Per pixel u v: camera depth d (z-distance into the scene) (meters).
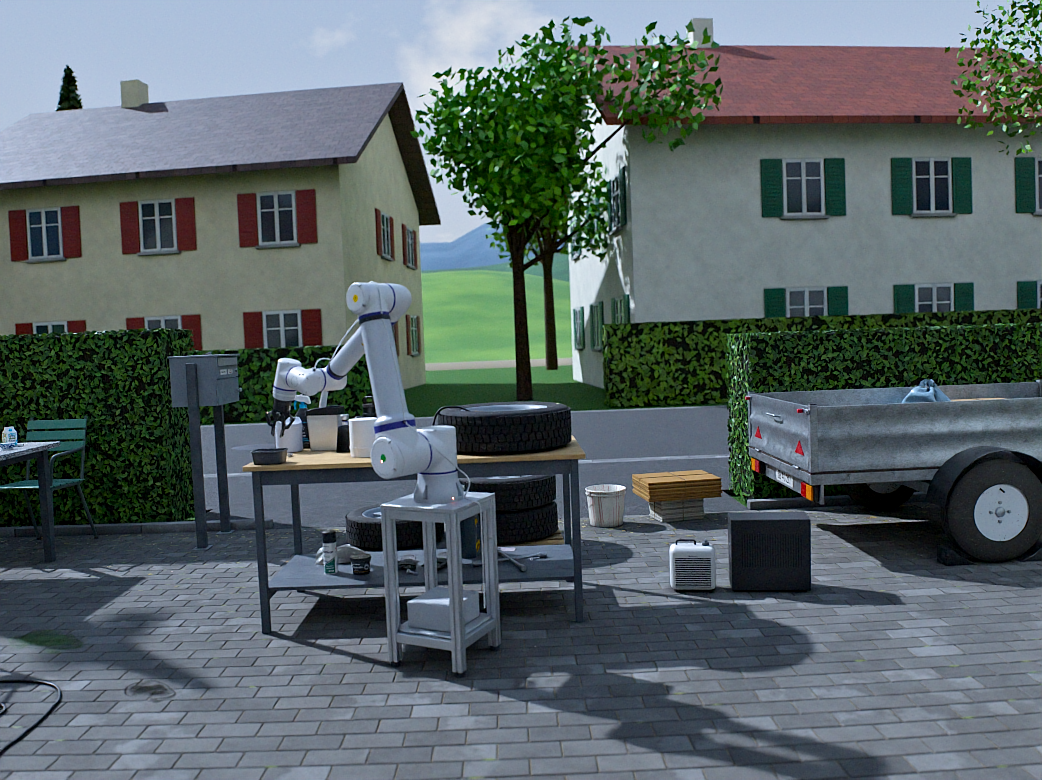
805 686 2.884
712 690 2.889
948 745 2.413
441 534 5.283
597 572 4.420
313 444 4.044
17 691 3.066
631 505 6.137
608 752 2.484
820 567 4.329
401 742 2.597
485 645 3.416
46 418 5.850
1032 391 5.481
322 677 3.138
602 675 3.064
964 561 4.236
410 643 3.177
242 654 3.401
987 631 3.303
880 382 5.876
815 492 4.385
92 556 5.148
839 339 5.857
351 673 3.174
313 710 2.850
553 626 3.613
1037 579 3.934
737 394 6.235
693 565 3.985
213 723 2.769
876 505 5.571
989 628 3.334
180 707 2.899
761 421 5.202
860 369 5.879
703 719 2.677
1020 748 2.367
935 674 2.920
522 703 2.851
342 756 2.518
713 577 3.979
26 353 5.806
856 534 4.986
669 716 2.704
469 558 4.043
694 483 5.474
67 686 3.105
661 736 2.575
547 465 3.622
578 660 3.218
